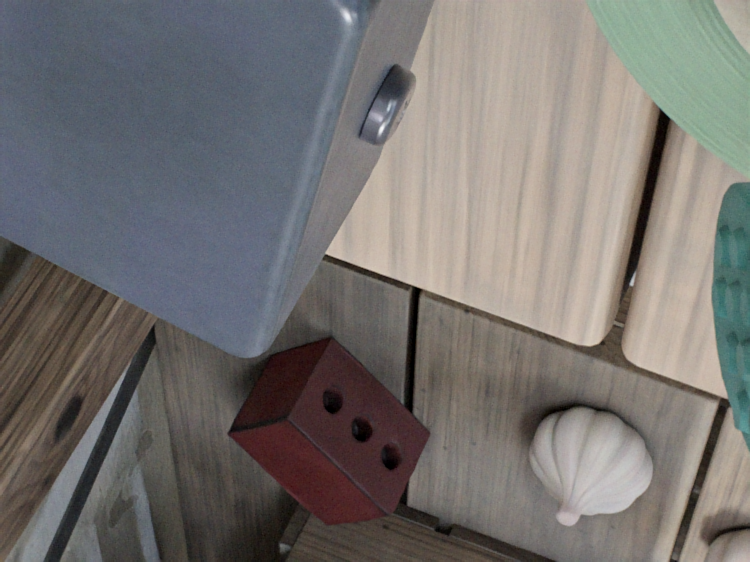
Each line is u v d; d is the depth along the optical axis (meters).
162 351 0.929
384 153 0.198
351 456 0.840
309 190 0.157
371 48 0.147
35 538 0.928
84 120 0.163
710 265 0.190
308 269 0.182
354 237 0.213
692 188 0.182
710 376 0.205
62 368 0.713
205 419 0.966
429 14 0.176
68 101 0.162
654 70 0.144
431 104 0.189
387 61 0.161
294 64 0.144
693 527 0.844
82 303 0.733
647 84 0.146
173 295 0.180
